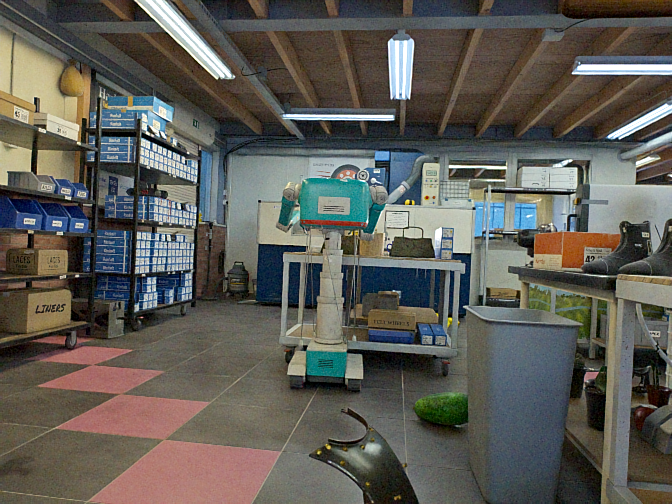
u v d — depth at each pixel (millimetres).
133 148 4246
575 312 4104
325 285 2949
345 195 2880
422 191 6527
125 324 4662
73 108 4566
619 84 5303
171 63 5605
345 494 1613
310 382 2943
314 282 6512
